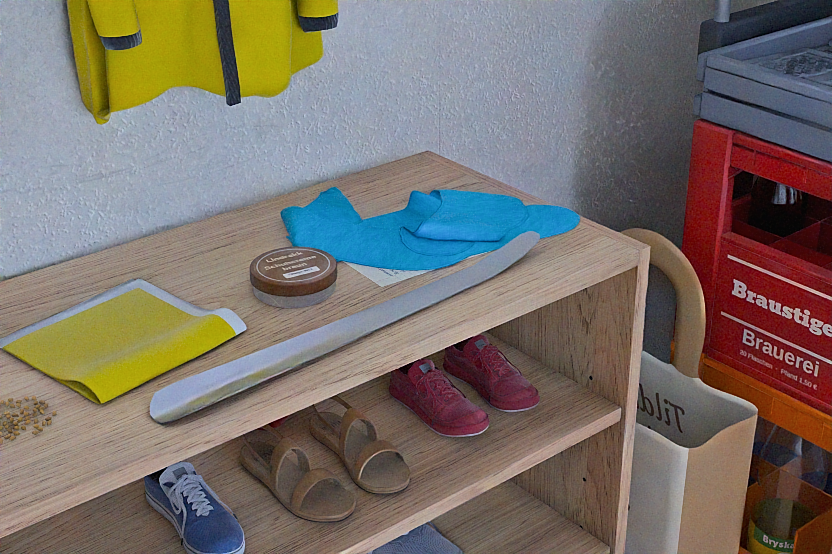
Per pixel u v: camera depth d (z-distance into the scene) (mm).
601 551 1344
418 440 1220
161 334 1035
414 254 1175
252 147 1285
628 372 1247
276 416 959
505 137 1520
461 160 1485
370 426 1196
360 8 1311
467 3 1404
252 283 1098
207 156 1253
